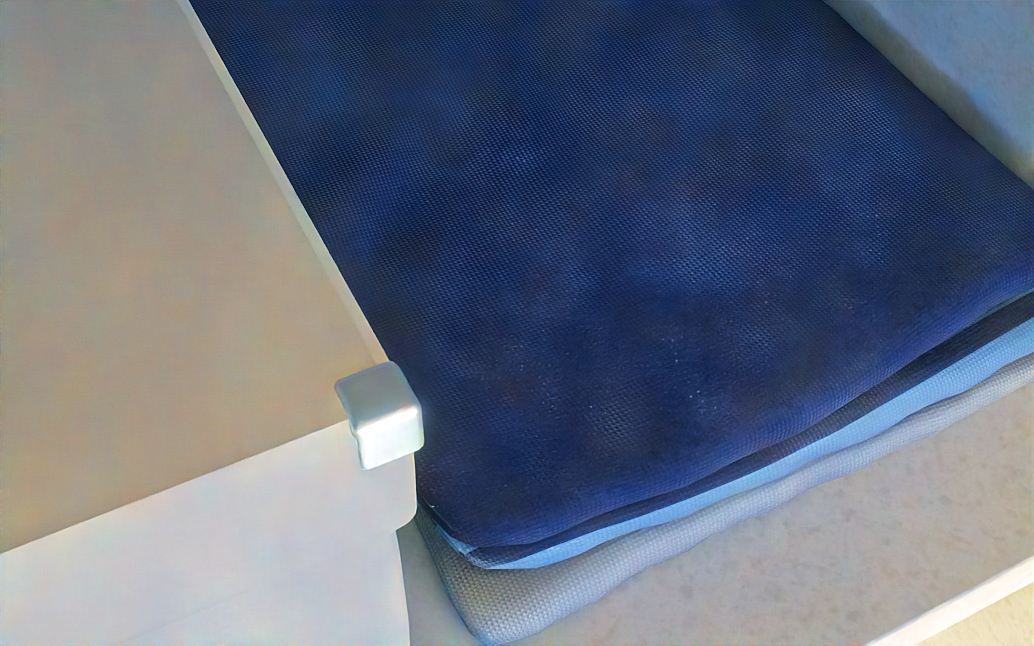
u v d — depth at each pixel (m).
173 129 0.323
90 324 0.288
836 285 0.408
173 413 0.274
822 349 0.394
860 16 0.496
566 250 0.417
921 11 0.466
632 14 0.483
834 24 0.481
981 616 0.571
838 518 0.411
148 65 0.337
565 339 0.397
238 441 0.270
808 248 0.417
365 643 0.336
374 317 0.403
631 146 0.444
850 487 0.418
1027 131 0.442
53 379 0.279
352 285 0.411
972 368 0.411
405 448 0.280
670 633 0.389
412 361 0.393
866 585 0.398
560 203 0.429
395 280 0.412
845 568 0.401
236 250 0.300
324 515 0.286
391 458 0.281
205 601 0.288
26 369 0.280
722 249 0.416
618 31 0.477
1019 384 0.432
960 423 0.432
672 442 0.375
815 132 0.446
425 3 0.488
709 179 0.434
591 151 0.442
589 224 0.423
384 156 0.441
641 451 0.374
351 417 0.273
